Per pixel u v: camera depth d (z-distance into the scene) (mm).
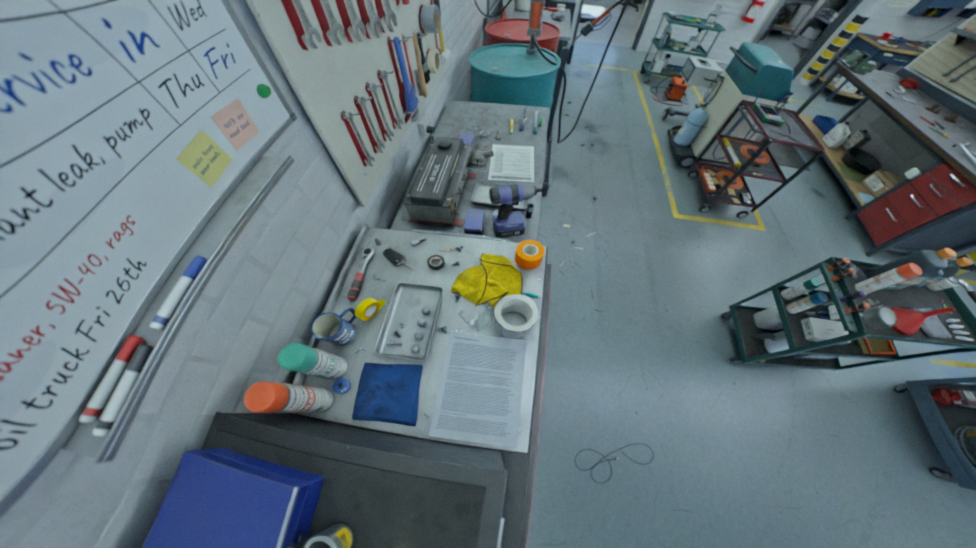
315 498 410
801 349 1277
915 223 1870
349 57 704
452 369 748
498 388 725
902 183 1979
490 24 2061
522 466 642
